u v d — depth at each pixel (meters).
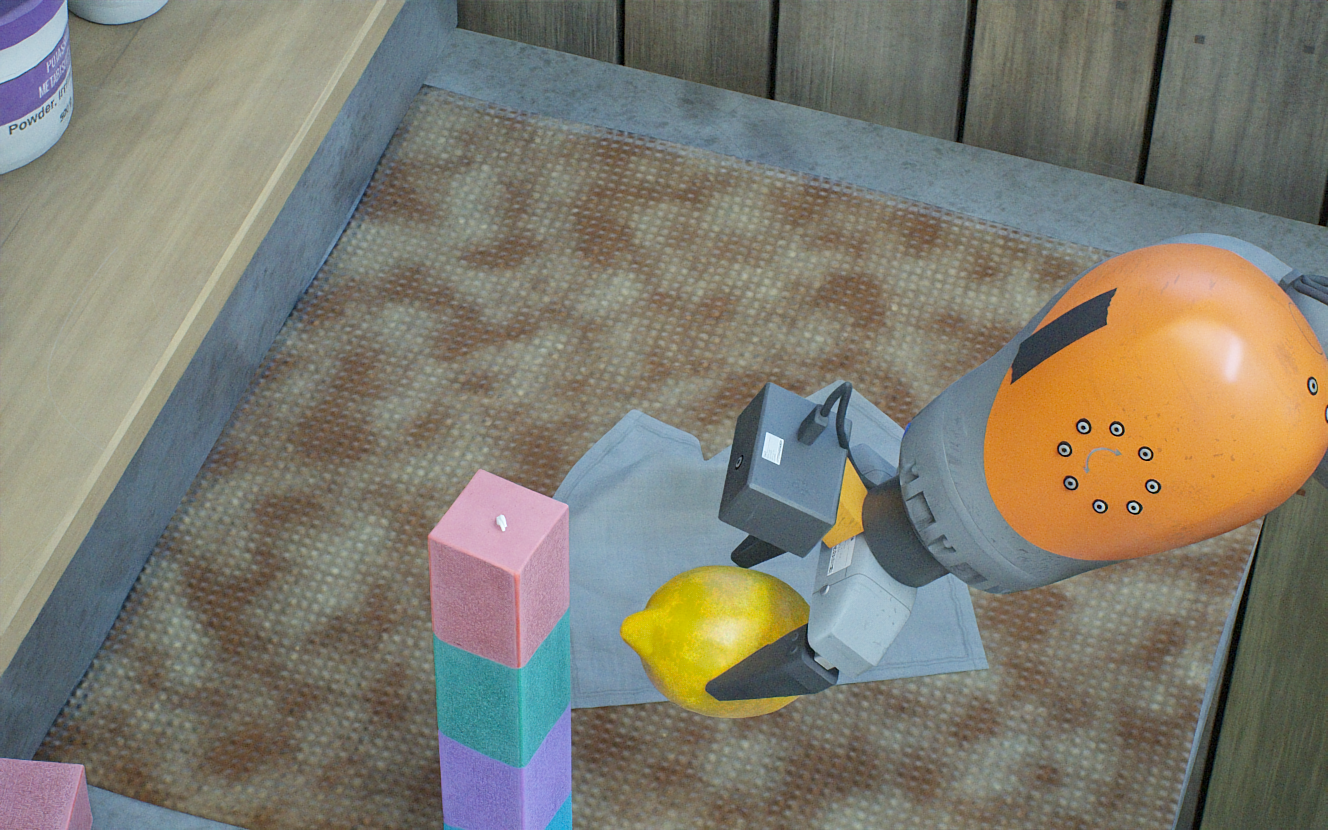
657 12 2.444
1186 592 2.113
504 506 1.717
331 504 2.148
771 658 1.668
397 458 2.176
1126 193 2.357
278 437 2.186
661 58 2.472
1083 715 2.046
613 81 2.426
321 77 1.617
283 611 2.089
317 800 1.992
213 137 1.588
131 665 2.058
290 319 2.256
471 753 1.815
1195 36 2.309
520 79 2.425
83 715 2.032
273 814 1.985
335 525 2.136
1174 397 1.498
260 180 1.569
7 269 1.526
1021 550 1.584
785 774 2.012
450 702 1.792
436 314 2.264
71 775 1.940
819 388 2.225
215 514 2.140
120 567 2.072
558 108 2.405
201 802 1.990
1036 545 1.577
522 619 1.717
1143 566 2.127
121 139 1.586
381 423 2.196
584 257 2.303
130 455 1.477
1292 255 2.319
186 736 2.022
